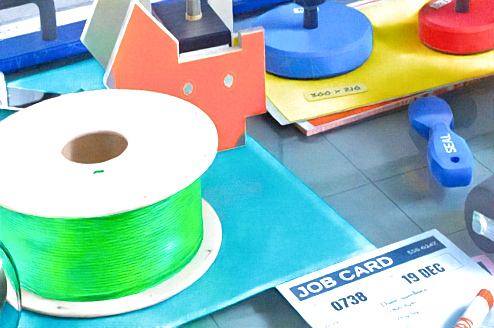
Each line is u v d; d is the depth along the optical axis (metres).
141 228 0.983
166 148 1.029
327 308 0.967
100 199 0.968
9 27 1.477
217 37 1.161
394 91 1.250
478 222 0.996
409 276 0.994
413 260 1.012
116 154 1.082
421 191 1.128
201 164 1.003
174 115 1.078
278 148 1.213
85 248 0.979
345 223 1.068
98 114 1.090
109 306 0.986
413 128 1.226
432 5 1.348
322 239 1.050
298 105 1.240
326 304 0.971
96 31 1.218
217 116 1.175
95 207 0.959
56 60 1.389
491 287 0.974
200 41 1.157
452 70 1.279
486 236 0.998
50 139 1.057
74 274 0.987
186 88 1.158
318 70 1.277
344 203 1.121
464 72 1.273
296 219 1.079
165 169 1.000
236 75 1.168
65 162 1.022
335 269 1.009
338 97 1.248
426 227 1.078
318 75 1.279
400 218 1.093
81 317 0.980
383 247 1.031
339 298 0.976
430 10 1.339
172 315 0.977
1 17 3.495
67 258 0.983
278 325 0.978
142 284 0.998
